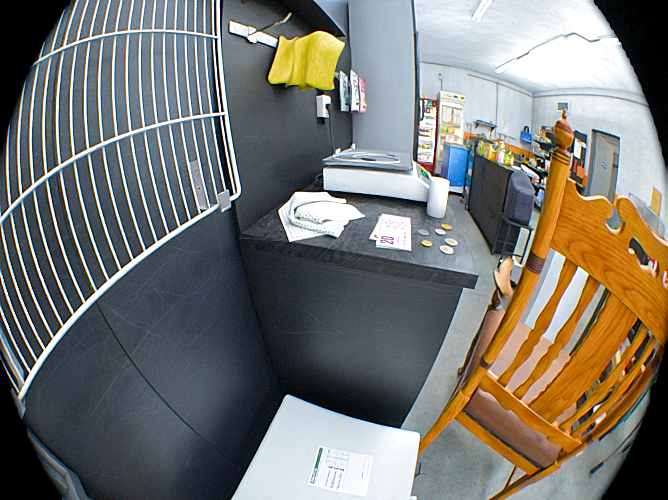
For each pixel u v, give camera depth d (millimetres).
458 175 3505
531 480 235
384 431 473
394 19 785
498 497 326
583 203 147
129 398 197
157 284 272
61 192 92
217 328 423
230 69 308
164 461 234
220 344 433
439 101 4118
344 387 576
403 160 624
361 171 572
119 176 182
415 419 833
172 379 297
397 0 712
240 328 503
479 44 2322
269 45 381
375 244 389
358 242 397
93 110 108
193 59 238
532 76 2374
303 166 678
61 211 97
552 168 181
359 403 596
